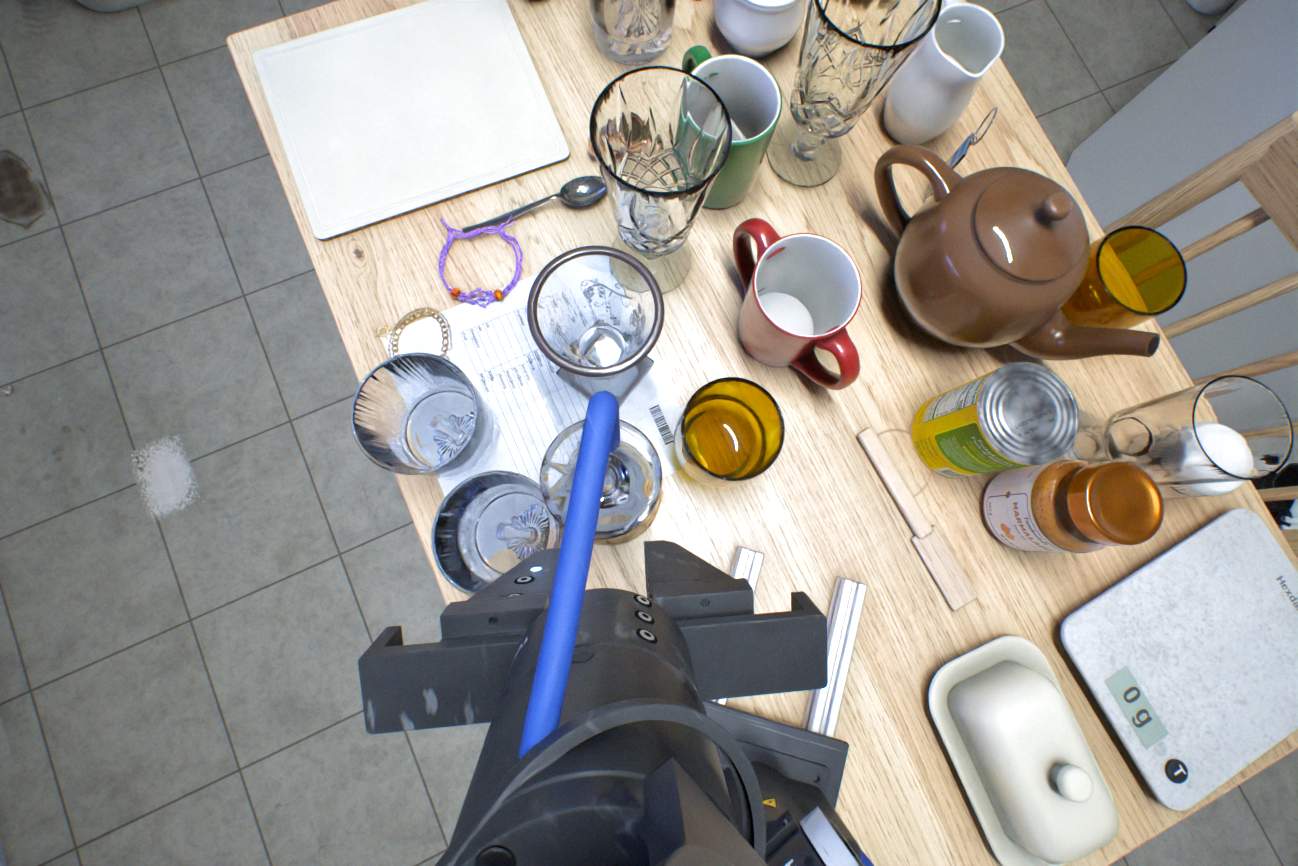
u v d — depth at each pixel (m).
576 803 0.092
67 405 1.188
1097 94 1.477
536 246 0.517
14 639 1.110
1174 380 0.535
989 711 0.427
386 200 0.509
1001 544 0.499
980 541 0.498
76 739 1.088
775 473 0.496
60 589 1.129
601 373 0.356
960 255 0.423
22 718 1.088
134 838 1.067
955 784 0.463
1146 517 0.394
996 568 0.495
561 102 0.542
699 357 0.509
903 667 0.476
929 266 0.442
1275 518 1.193
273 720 1.115
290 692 1.125
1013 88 0.577
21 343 1.202
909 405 0.514
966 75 0.459
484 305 0.501
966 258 0.421
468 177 0.518
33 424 1.177
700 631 0.185
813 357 0.495
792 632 0.189
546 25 0.555
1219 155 0.889
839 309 0.459
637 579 0.474
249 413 1.208
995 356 0.528
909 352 0.523
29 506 1.151
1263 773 1.219
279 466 1.194
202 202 1.278
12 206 1.247
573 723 0.107
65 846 1.058
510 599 0.199
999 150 0.564
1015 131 0.569
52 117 1.288
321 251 0.503
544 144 0.528
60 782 1.075
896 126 0.536
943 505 0.501
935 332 0.476
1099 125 1.462
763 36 0.520
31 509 1.150
